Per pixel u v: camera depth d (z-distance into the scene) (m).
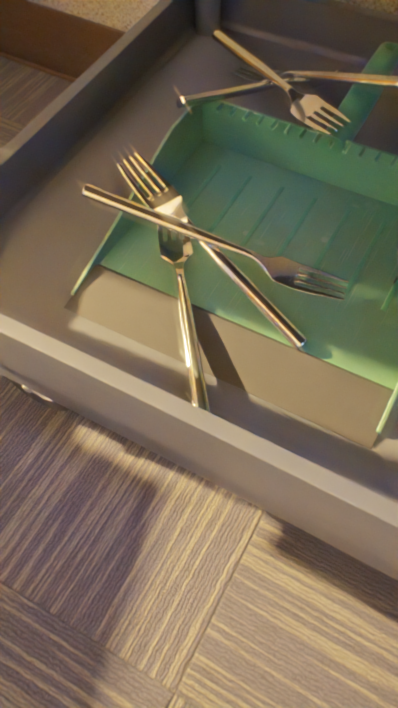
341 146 0.509
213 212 0.530
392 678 0.510
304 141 0.527
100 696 0.507
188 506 0.589
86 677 0.514
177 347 0.457
